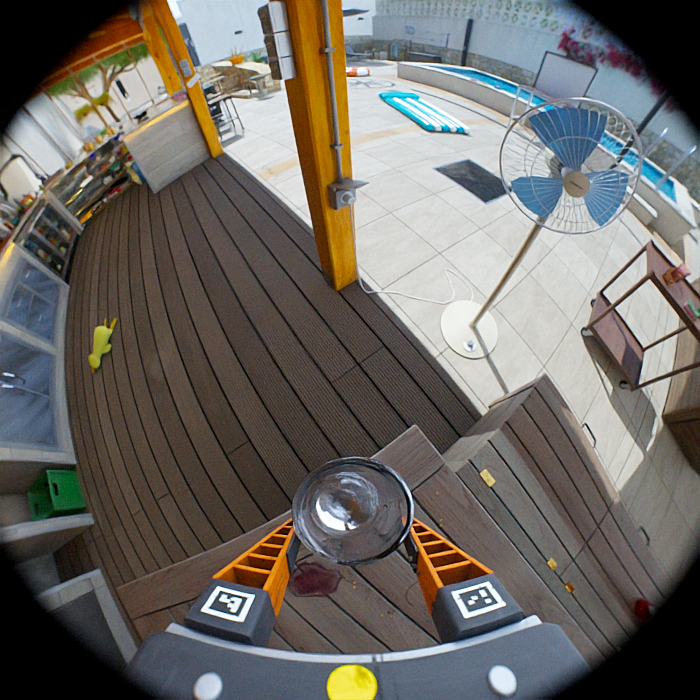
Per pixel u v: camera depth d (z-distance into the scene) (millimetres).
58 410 1089
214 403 1224
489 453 677
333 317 1373
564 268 1474
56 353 1291
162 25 723
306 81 429
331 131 627
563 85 1652
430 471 409
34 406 861
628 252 1598
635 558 392
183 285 1525
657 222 1769
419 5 3508
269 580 61
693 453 714
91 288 1665
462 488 392
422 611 291
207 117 1761
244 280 1496
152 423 1181
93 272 1759
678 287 592
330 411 1196
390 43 5454
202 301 1461
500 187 1825
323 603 310
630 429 983
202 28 3614
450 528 364
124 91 3166
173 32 808
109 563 769
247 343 1340
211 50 4477
